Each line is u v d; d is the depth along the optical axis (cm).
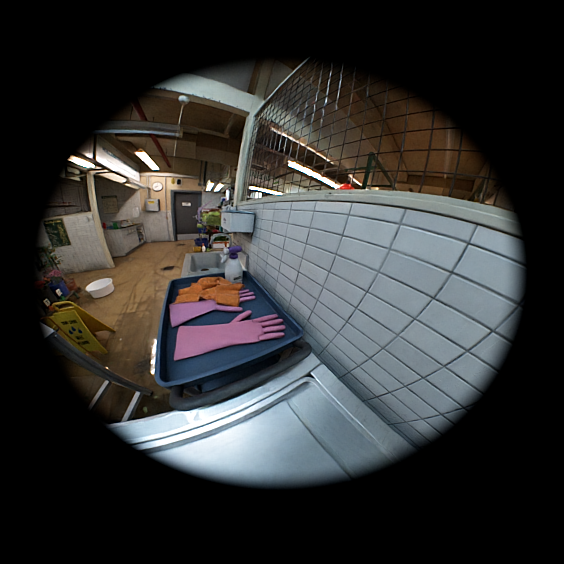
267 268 55.5
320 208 28.2
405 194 15.8
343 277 26.5
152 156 227.3
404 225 15.2
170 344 25.6
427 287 13.7
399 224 15.8
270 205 46.1
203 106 96.5
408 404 13.2
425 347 13.4
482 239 7.1
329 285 30.0
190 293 45.8
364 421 14.4
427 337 13.4
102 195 197.7
